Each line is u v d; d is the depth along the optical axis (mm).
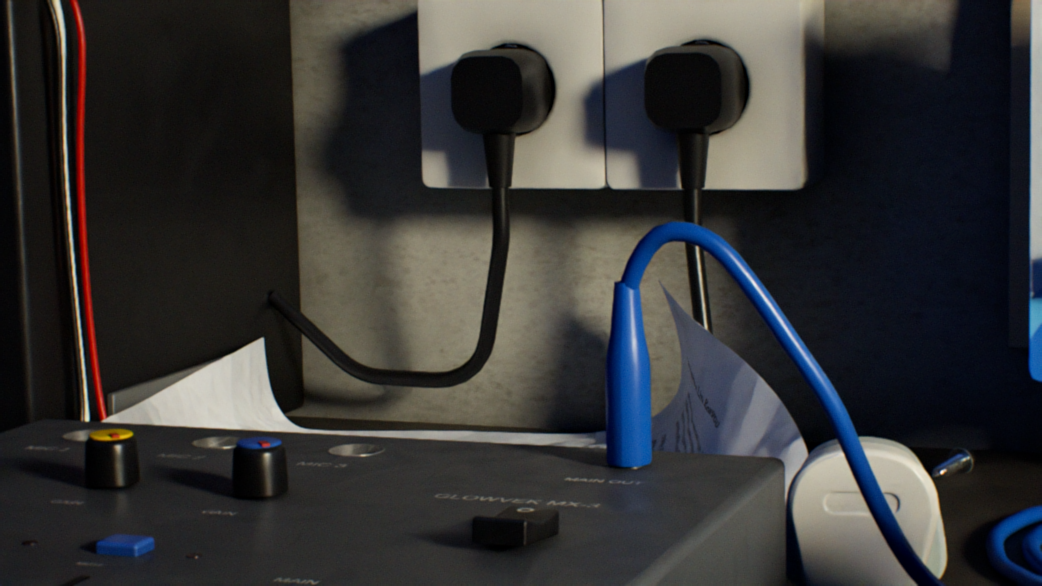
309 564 483
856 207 853
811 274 863
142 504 548
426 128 870
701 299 816
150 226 818
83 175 761
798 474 609
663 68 803
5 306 742
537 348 911
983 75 828
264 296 911
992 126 829
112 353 794
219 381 865
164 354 831
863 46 843
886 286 853
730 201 871
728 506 534
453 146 867
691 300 820
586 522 517
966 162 835
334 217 937
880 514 573
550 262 903
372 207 930
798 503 609
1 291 742
